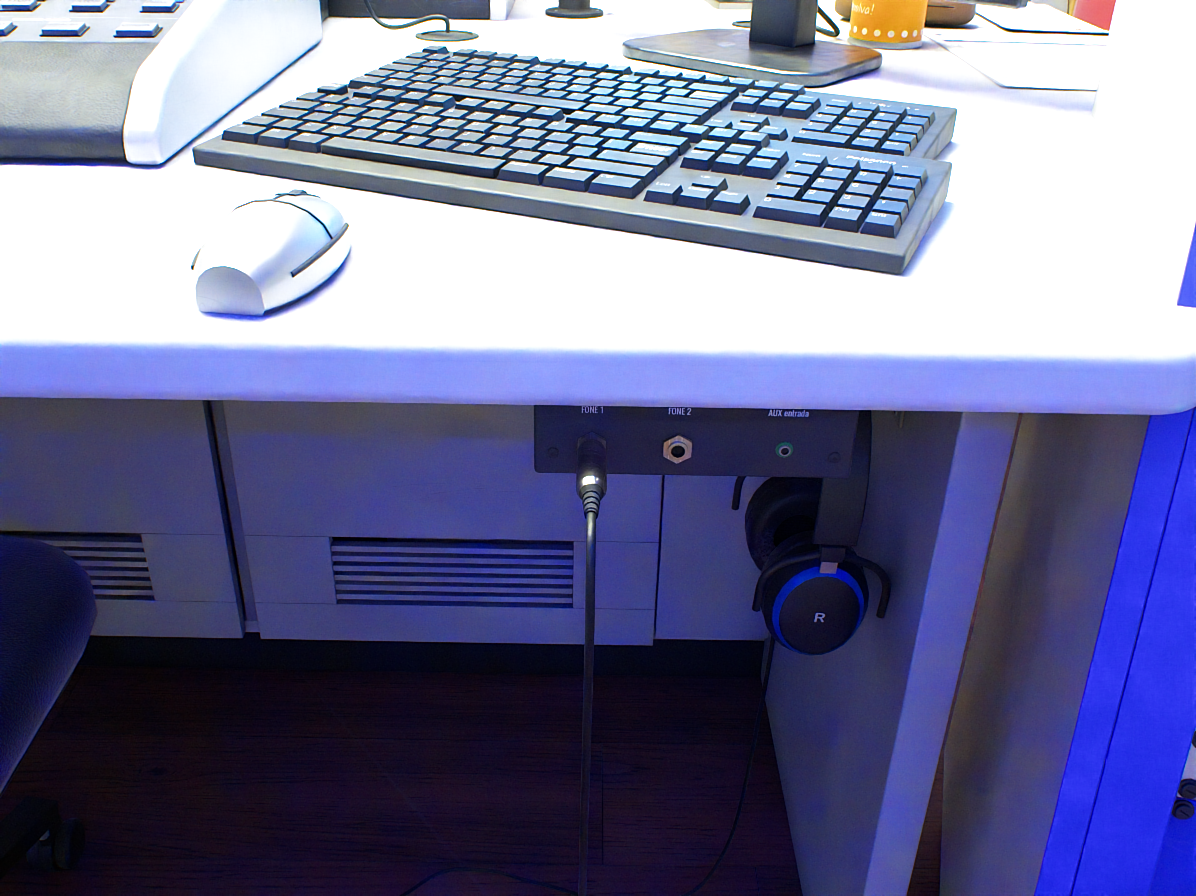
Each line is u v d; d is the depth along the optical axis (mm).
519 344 477
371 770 1278
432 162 652
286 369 479
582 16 1270
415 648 1409
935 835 1209
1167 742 579
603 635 1375
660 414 512
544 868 1162
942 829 1120
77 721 1337
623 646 1407
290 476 1266
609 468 526
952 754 1142
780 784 1271
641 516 1291
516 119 712
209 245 493
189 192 651
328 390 485
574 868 1163
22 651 742
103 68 718
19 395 488
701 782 1272
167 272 535
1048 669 696
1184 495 544
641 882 1149
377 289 520
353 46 1087
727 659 1417
